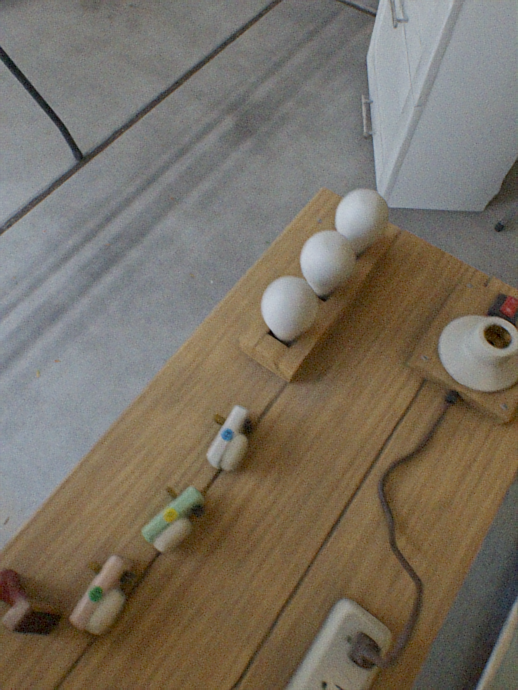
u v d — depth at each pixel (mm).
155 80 1862
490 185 1501
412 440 521
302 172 1671
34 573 460
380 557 471
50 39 1959
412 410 535
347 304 571
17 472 1221
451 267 618
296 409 534
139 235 1545
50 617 424
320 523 483
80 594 453
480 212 1606
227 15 2045
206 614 448
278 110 1801
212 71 1890
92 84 1847
